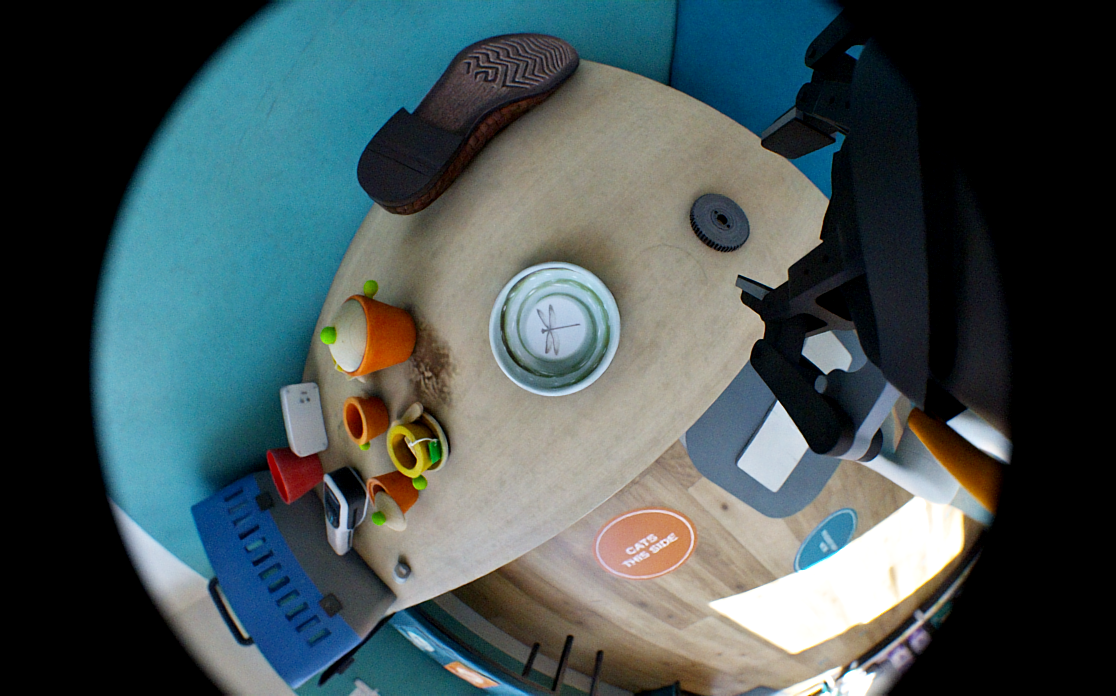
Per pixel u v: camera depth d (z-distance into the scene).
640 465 0.188
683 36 0.204
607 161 0.174
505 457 0.217
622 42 0.218
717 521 0.669
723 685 0.617
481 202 0.207
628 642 0.782
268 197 0.122
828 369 0.314
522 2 0.101
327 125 0.120
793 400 0.052
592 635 0.829
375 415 0.229
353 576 0.286
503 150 0.197
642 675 0.774
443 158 0.148
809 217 0.128
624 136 0.167
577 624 0.842
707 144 0.147
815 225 0.127
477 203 0.208
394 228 0.238
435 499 0.246
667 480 0.712
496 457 0.219
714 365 0.168
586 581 0.809
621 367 0.187
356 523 0.271
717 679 0.635
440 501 0.244
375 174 0.130
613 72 0.157
